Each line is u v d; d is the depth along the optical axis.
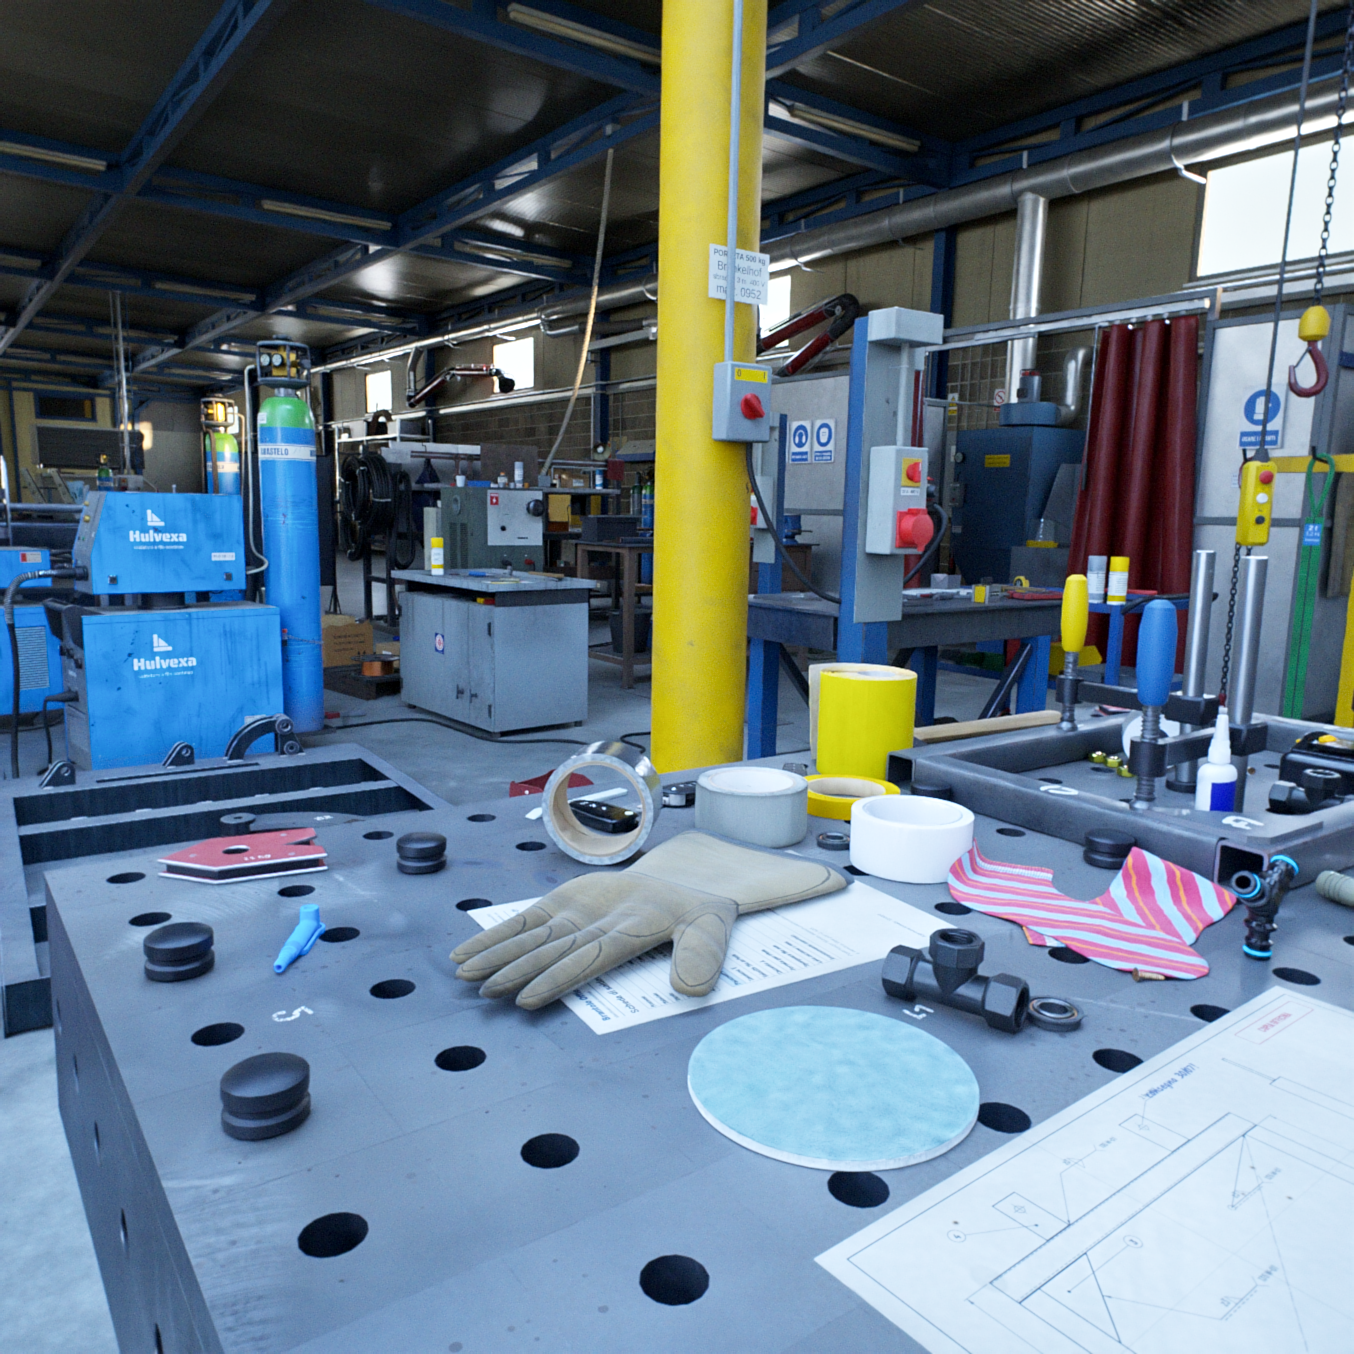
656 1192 0.471
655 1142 0.507
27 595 6.928
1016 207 9.593
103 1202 0.660
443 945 0.724
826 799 1.039
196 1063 0.571
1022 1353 0.387
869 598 2.735
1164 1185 0.485
